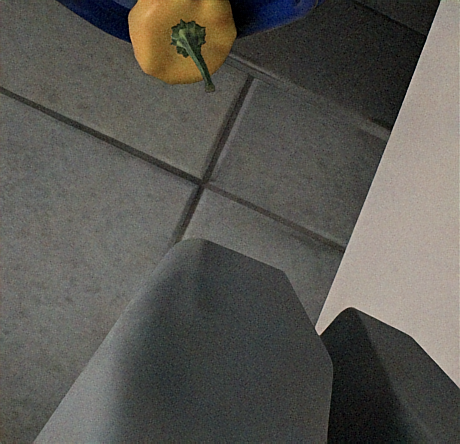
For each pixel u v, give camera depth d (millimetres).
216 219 414
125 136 413
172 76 308
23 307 391
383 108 422
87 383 87
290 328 108
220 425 80
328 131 432
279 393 91
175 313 95
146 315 92
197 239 121
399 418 107
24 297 392
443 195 205
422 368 122
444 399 116
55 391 387
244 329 101
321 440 87
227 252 121
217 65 308
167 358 85
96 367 87
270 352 99
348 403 119
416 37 433
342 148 432
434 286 192
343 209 426
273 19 300
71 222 401
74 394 92
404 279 203
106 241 403
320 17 425
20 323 389
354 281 228
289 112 430
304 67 418
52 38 415
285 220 420
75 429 80
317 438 87
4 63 409
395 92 425
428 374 121
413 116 243
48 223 399
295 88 418
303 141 429
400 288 203
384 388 112
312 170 427
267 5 308
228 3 305
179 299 99
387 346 122
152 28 297
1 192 398
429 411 109
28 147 404
